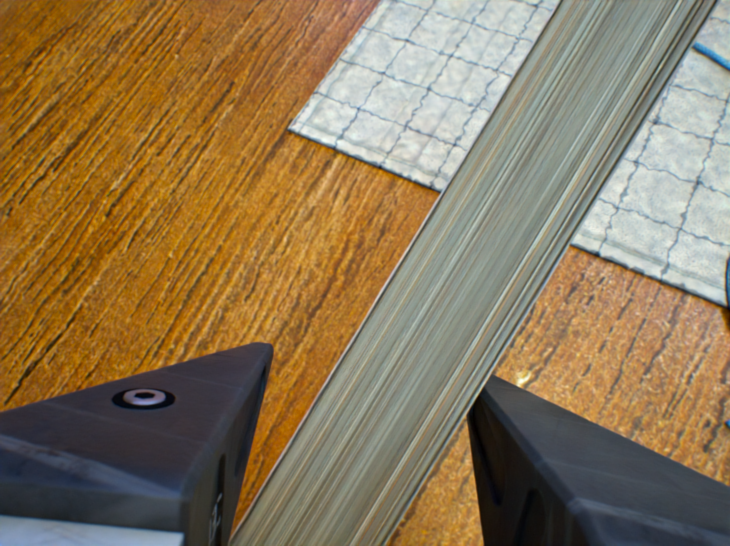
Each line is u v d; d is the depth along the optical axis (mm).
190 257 286
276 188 301
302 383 252
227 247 287
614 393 238
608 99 87
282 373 255
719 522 58
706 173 280
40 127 335
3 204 311
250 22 361
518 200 88
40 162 323
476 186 88
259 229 290
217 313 271
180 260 286
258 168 308
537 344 251
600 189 87
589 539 54
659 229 269
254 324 267
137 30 367
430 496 226
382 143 306
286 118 322
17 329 276
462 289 88
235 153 314
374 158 302
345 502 88
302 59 343
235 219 294
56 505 51
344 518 88
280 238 287
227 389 80
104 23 372
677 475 70
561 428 82
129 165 317
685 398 235
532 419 85
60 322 276
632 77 87
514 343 252
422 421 88
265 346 108
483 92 316
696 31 87
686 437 228
